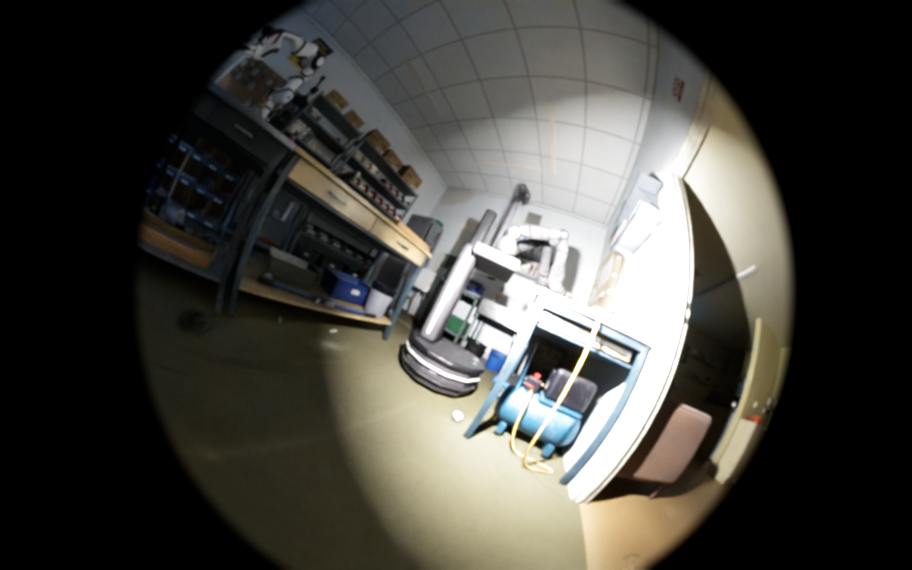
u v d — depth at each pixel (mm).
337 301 1211
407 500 294
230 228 844
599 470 398
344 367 806
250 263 668
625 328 596
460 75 1222
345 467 306
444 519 261
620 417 518
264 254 1368
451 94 1561
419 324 2661
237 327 415
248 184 954
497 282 3059
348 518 154
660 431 370
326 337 957
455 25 507
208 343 216
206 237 334
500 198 3460
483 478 490
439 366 1054
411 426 662
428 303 2692
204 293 304
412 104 1873
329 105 1093
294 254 1714
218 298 339
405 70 1216
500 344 2792
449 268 3453
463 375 1087
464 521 267
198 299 249
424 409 842
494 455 662
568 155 1804
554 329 834
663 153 554
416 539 168
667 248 595
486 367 2297
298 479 173
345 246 2520
